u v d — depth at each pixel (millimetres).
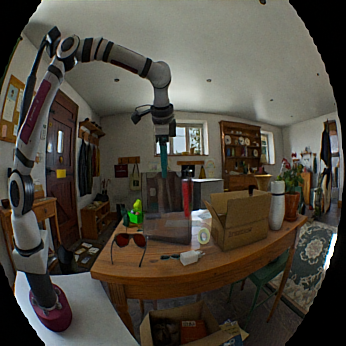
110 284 431
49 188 1512
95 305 311
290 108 2468
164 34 1348
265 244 455
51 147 1596
